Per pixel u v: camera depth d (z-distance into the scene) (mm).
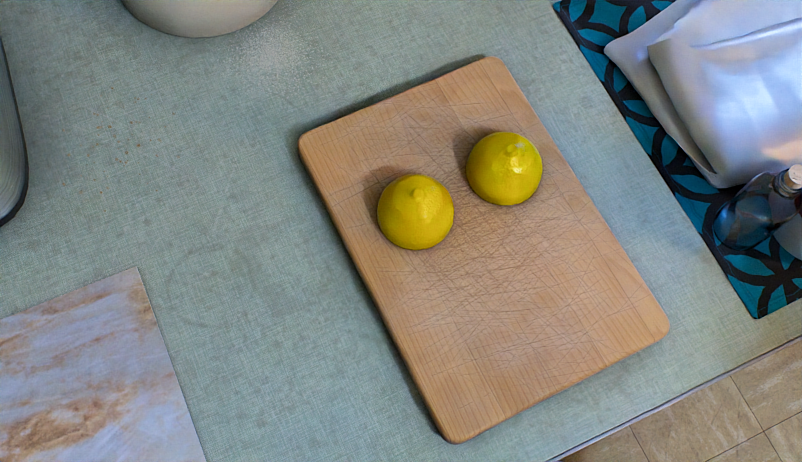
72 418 555
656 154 653
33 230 609
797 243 604
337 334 587
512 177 588
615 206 635
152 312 585
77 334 577
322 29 688
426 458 556
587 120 664
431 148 628
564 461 1449
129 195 622
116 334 578
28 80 658
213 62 671
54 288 592
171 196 623
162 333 582
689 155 644
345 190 611
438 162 624
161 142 641
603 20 701
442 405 552
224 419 561
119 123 646
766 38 676
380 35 688
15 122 616
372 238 597
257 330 586
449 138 632
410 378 576
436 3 703
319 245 613
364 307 595
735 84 660
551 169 625
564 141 655
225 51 676
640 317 582
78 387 563
